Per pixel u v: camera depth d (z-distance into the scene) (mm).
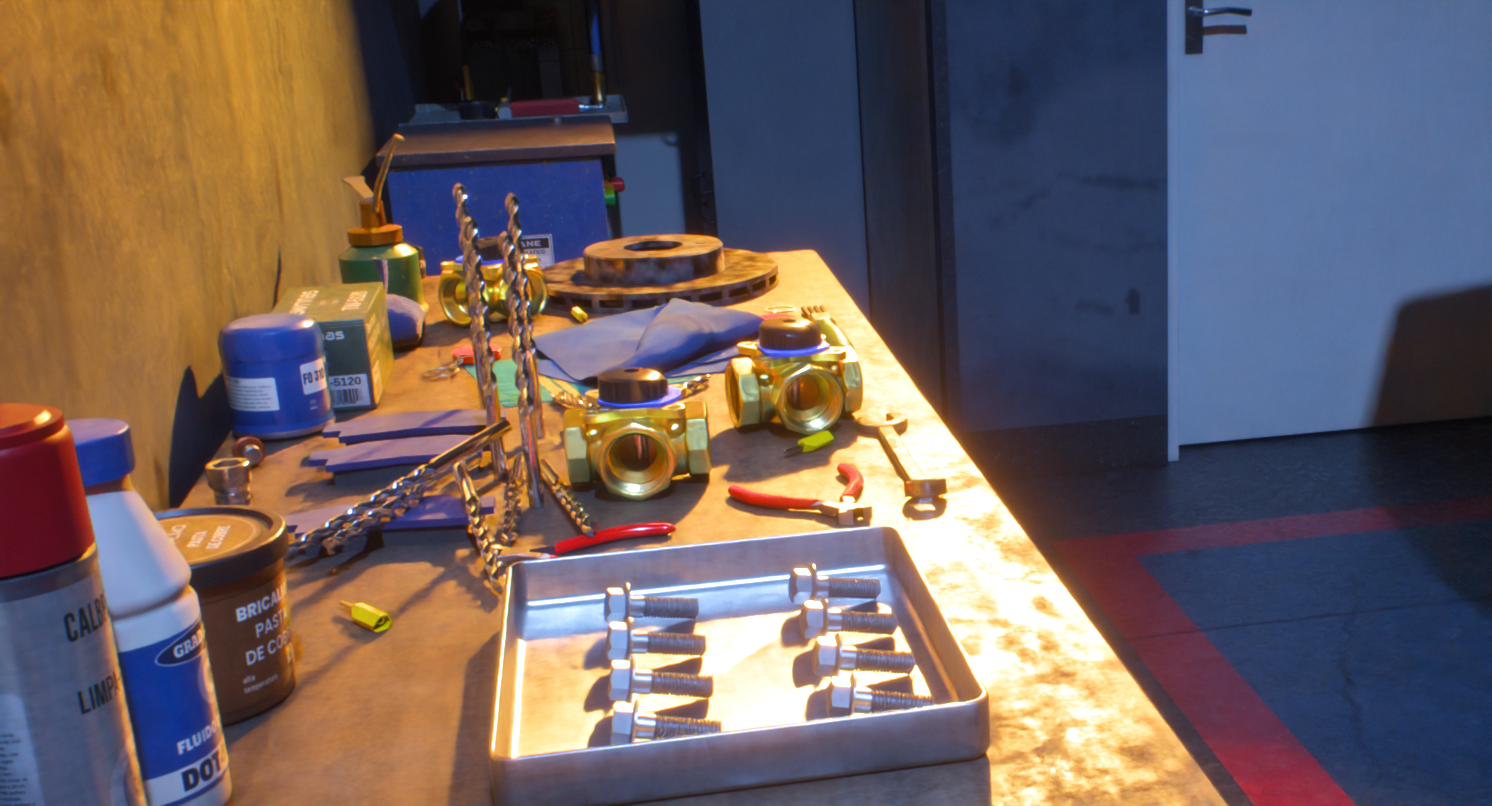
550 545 1126
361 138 2487
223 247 1513
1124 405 4182
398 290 1787
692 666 929
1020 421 4137
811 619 938
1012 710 873
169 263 1320
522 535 1146
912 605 995
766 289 1864
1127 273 4087
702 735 787
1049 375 4119
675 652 932
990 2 3836
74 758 655
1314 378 4387
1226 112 4136
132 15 1285
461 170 2483
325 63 2215
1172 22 3951
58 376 1031
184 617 758
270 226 1738
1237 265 4255
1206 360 4310
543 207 2522
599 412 1199
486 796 803
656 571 1027
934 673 911
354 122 2430
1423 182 4296
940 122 3886
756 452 1308
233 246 1555
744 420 1346
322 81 2174
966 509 1169
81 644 650
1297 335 4343
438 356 1632
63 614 643
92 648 655
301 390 1370
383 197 2672
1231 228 4224
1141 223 4058
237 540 885
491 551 1066
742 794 798
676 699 890
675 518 1169
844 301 1811
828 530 1045
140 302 1228
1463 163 4304
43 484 630
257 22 1778
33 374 987
